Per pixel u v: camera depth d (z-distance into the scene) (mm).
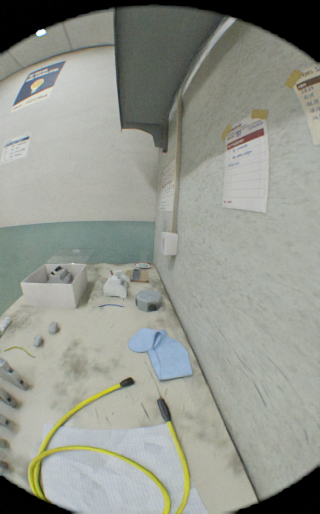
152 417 180
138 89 339
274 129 100
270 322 139
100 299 541
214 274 278
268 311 145
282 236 128
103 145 796
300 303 103
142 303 489
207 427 155
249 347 167
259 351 147
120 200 931
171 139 550
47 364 248
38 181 794
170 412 190
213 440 128
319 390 51
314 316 84
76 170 824
